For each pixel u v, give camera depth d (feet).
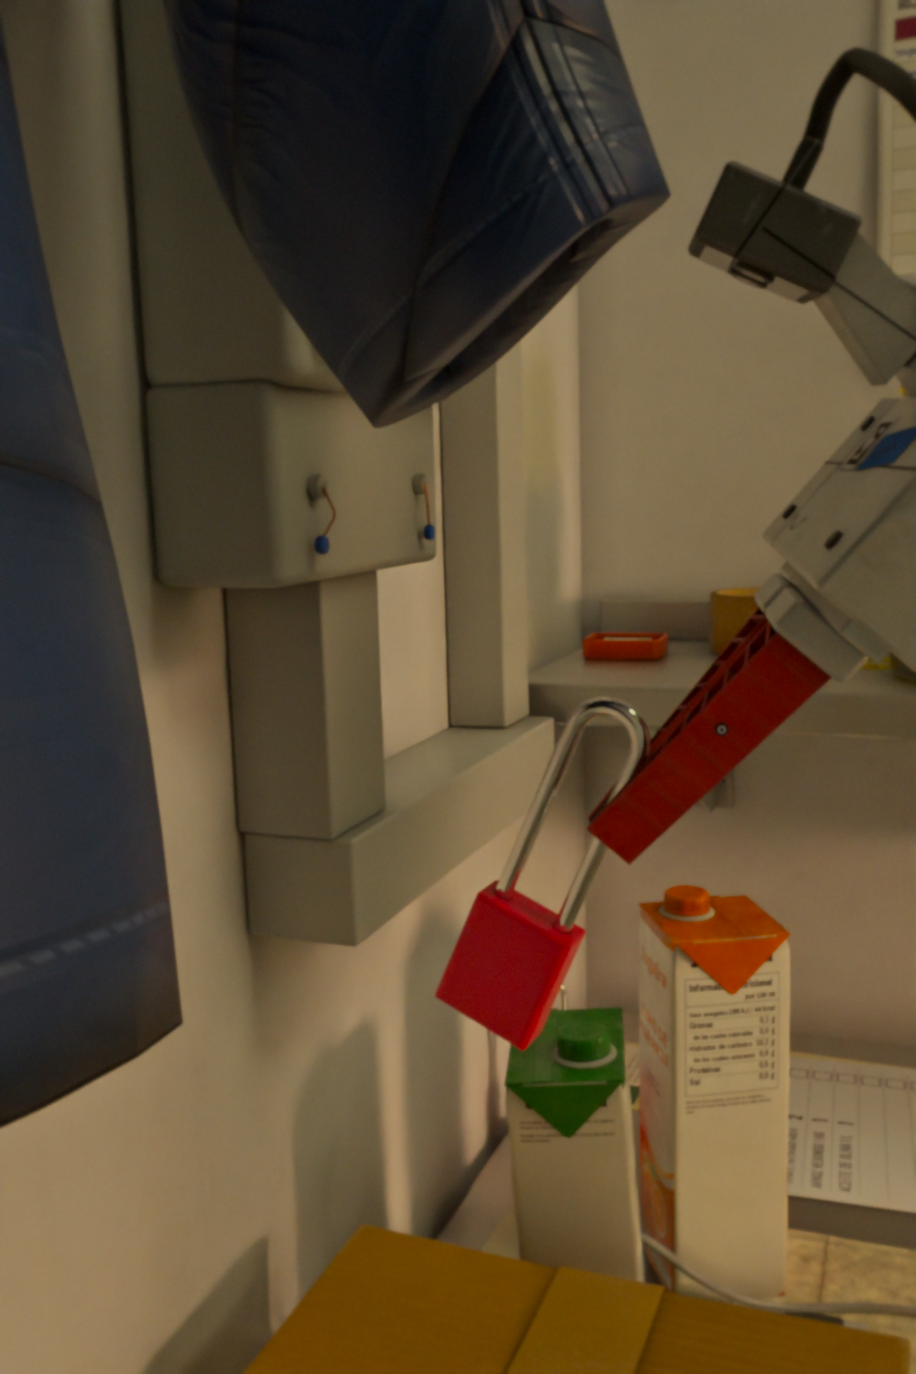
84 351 1.579
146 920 0.618
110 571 0.670
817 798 3.567
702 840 3.709
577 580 3.682
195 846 1.846
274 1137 2.094
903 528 1.073
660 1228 2.451
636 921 3.823
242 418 1.630
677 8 3.379
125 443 1.661
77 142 1.555
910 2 3.165
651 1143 2.481
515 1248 2.622
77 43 1.550
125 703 0.643
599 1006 3.911
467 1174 2.966
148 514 1.713
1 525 0.558
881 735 2.650
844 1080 3.296
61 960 0.544
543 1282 1.867
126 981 0.584
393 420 1.337
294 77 1.085
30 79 1.475
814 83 3.285
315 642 1.846
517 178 1.003
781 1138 2.374
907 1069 3.347
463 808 2.324
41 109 1.494
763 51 3.318
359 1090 2.397
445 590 2.725
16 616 0.555
